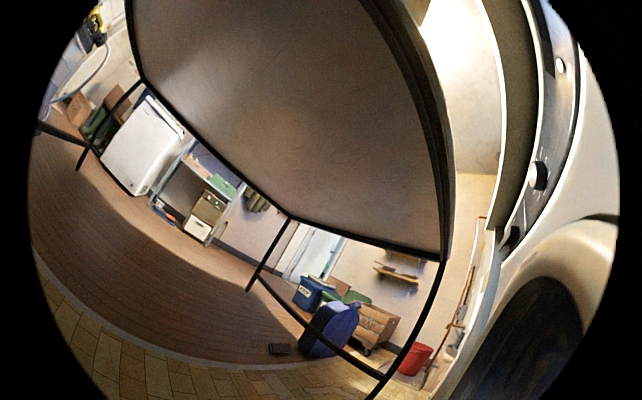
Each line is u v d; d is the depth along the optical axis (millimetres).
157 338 227
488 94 908
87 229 211
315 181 639
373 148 346
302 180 693
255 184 1213
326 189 651
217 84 379
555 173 72
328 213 899
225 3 137
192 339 357
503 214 323
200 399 127
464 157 1684
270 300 1372
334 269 2270
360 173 450
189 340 340
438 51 918
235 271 1564
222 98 435
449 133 214
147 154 978
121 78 692
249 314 880
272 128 467
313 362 649
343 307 871
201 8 140
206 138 891
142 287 366
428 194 367
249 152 723
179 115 784
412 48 123
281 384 377
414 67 147
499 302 143
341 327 819
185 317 445
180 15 147
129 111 961
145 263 513
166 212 1500
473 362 119
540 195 119
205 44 243
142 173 961
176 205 1610
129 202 806
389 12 97
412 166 326
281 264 2740
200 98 491
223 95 419
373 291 1749
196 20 171
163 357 179
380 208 559
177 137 1198
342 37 170
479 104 1060
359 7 119
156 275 523
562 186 58
